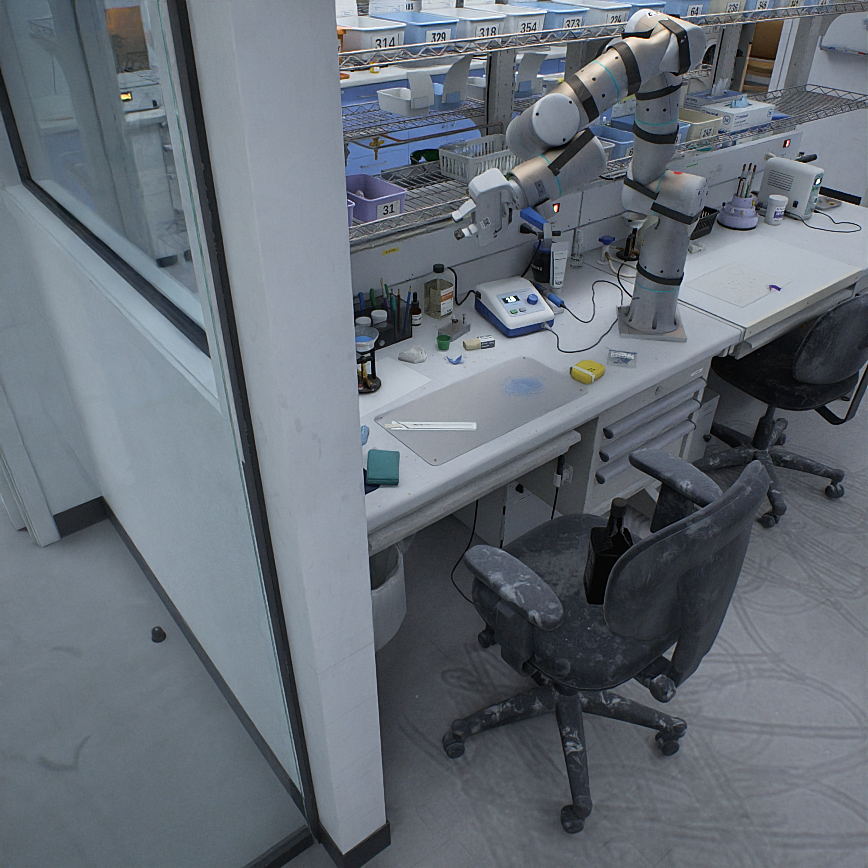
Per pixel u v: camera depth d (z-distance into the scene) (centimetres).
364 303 205.9
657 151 184.6
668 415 219.0
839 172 554.5
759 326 219.9
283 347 91.8
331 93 80.1
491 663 221.5
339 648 128.3
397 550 217.0
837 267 252.1
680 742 200.5
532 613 141.4
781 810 184.9
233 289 94.0
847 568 253.5
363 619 128.8
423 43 151.4
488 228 156.7
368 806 162.7
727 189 299.1
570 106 148.3
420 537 265.1
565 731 188.7
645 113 179.2
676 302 209.0
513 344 206.7
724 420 326.0
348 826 161.2
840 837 179.1
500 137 209.0
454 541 263.5
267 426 102.3
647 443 220.9
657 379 196.4
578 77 158.2
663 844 178.2
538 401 182.9
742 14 210.8
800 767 194.3
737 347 230.6
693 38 159.6
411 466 162.1
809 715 207.0
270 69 74.7
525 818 183.5
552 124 148.3
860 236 278.1
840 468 298.8
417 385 188.7
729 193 301.5
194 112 81.7
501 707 195.0
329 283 91.7
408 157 527.1
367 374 186.8
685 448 237.9
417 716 206.8
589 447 201.8
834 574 251.2
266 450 106.2
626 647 159.4
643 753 197.9
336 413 102.5
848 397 337.3
